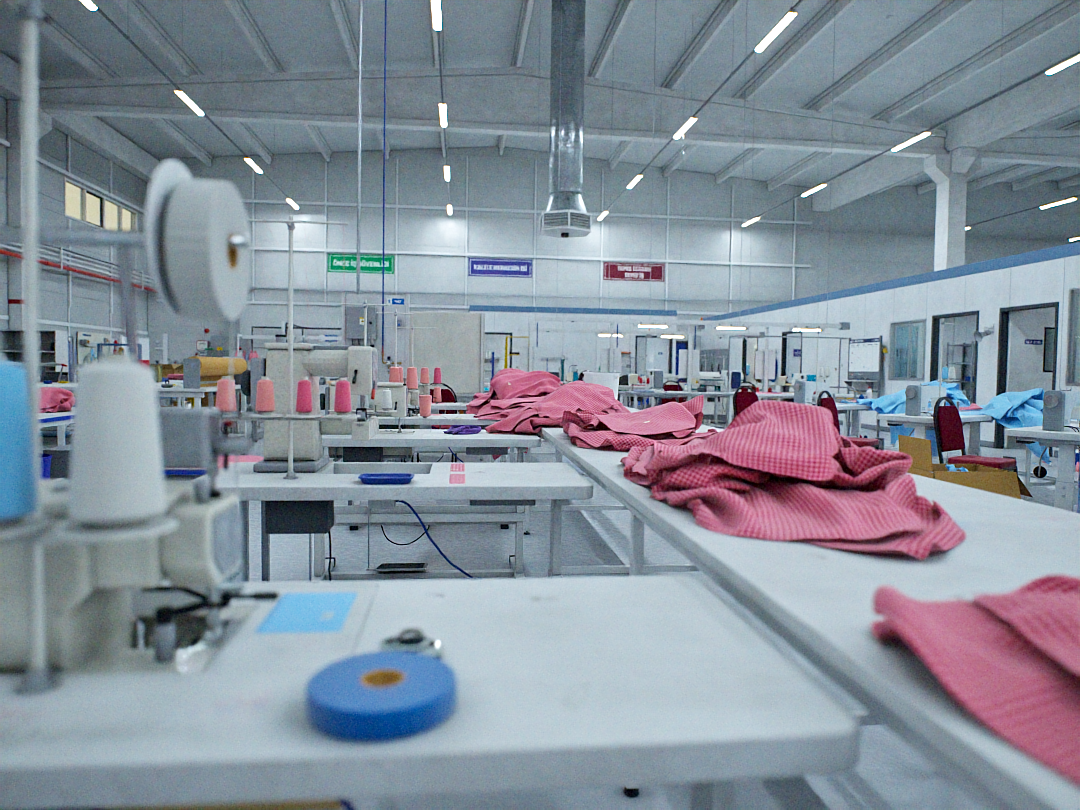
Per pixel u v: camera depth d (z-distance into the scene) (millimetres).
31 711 718
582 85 13728
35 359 756
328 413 3762
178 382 12372
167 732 684
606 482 2131
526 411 3968
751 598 1067
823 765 702
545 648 911
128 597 978
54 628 815
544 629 978
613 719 727
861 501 1562
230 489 2076
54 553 812
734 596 1173
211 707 737
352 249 23582
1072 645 697
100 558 832
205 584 885
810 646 886
